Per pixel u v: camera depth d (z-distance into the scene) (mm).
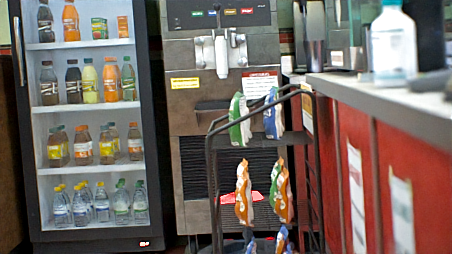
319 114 2816
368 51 2133
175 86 3926
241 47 3858
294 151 3935
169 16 3894
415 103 1113
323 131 2714
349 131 2029
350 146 2012
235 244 3605
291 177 4346
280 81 3915
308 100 2560
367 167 1765
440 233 1118
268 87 3918
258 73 3913
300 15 4392
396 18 1539
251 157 3956
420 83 1324
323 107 2655
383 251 1626
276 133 2623
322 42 4066
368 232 1819
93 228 4079
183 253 4151
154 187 4050
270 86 3918
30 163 4050
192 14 3887
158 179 4046
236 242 3612
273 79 3914
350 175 2060
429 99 1178
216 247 2471
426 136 1010
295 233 4343
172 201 4688
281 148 3944
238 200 2522
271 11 3889
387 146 1494
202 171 3983
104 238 4078
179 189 3971
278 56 3905
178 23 3888
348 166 2100
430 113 979
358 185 1914
